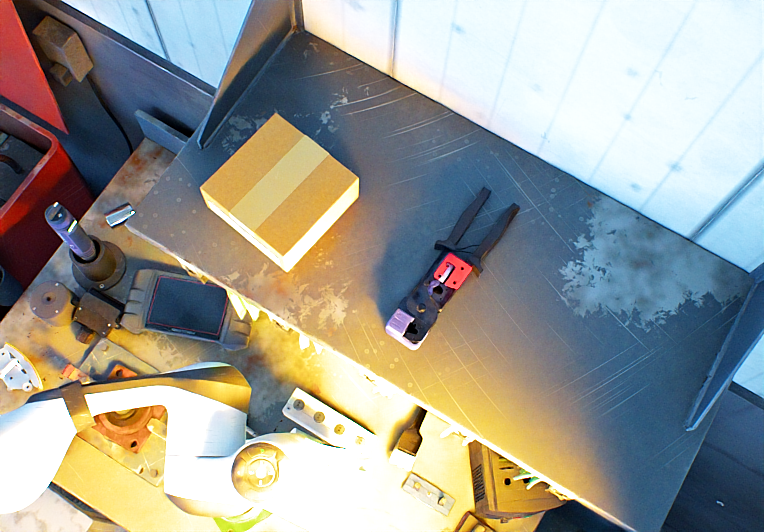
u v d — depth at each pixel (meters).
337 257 0.990
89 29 1.486
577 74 0.865
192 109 1.544
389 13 0.954
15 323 1.587
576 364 0.960
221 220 0.999
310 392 1.566
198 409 1.030
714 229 0.967
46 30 1.517
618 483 0.921
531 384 0.951
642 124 0.877
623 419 0.943
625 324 0.977
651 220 1.018
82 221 1.653
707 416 0.947
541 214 1.015
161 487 1.505
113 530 1.751
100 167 2.292
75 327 1.588
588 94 0.883
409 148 1.036
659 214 1.002
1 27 1.473
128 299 1.574
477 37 0.903
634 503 0.915
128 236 1.647
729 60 0.737
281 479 0.985
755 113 0.775
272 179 0.960
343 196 0.964
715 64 0.750
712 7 0.698
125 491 1.501
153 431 1.499
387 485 1.519
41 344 1.576
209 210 1.002
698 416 0.923
